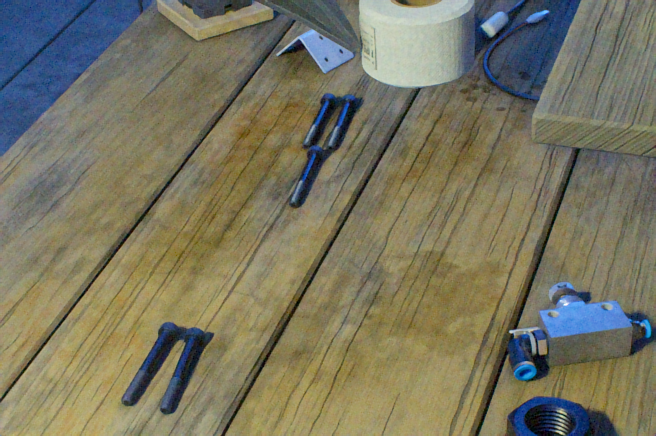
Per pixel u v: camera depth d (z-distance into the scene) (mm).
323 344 950
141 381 915
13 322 983
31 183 1132
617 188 1094
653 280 995
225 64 1287
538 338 913
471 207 1080
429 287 998
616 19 763
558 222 1059
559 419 861
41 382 929
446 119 1191
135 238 1062
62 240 1064
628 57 727
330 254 1036
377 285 1002
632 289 987
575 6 1358
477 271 1011
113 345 958
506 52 1286
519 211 1073
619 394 898
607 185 1098
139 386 912
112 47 1325
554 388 905
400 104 1215
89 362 944
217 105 1225
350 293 996
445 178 1115
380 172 1126
